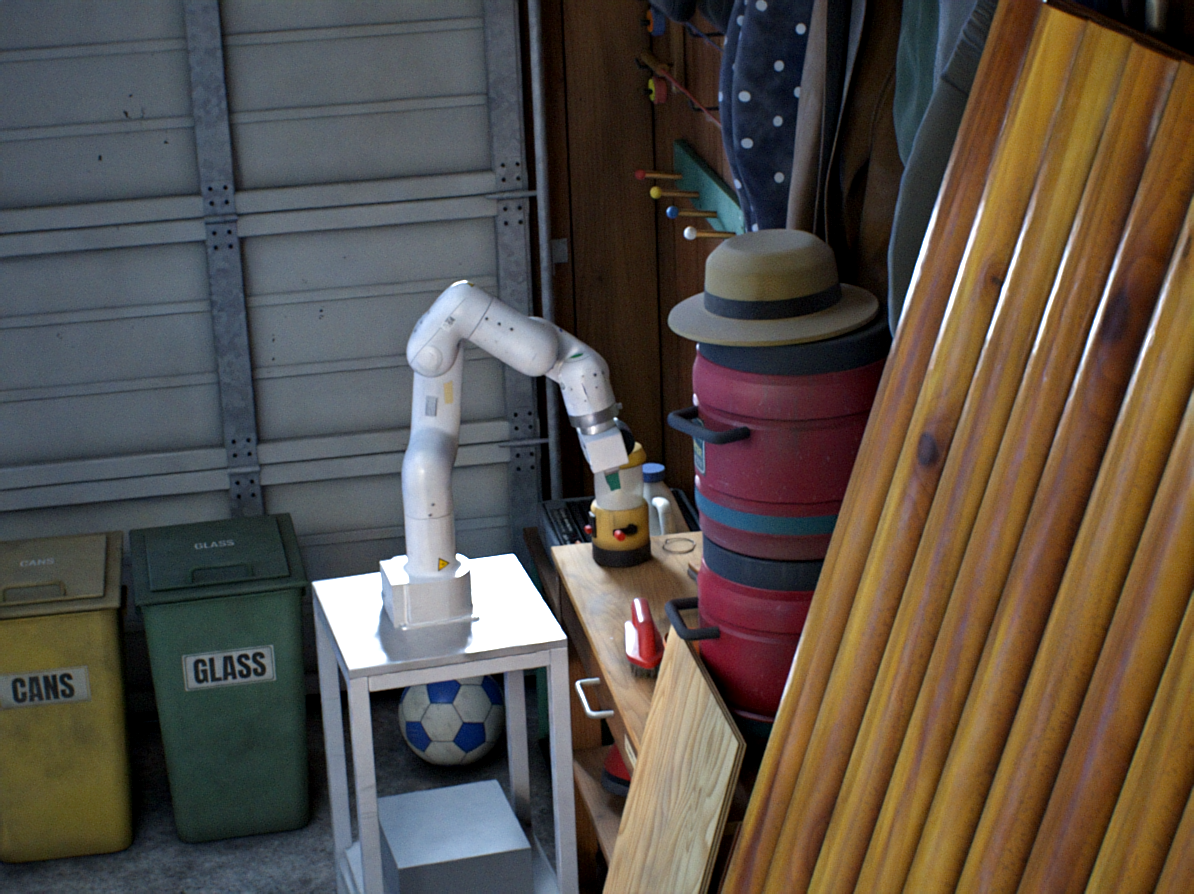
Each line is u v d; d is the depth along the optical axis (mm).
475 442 5249
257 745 4781
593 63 5081
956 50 2765
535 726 5252
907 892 2269
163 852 4807
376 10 4943
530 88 5076
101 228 4962
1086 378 2114
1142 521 2002
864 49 3246
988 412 2311
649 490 4518
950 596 2343
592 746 4430
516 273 5142
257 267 5075
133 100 4919
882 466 2551
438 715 4973
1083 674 2044
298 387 5175
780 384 3057
